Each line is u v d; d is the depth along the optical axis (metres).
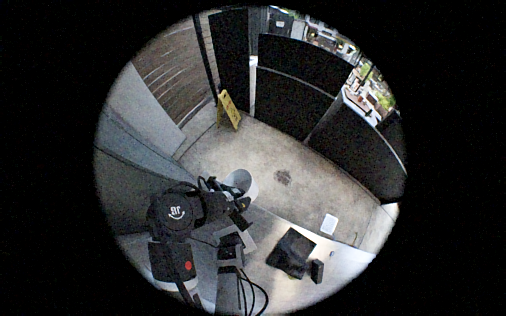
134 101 0.580
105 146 0.148
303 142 1.599
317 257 0.336
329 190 1.316
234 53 0.876
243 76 1.161
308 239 0.376
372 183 1.094
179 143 1.543
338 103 0.856
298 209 1.243
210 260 0.346
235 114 1.546
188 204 0.120
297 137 1.573
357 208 1.168
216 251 0.253
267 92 1.176
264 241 0.389
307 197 1.295
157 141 1.127
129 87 0.442
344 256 0.308
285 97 1.103
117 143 0.245
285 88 0.996
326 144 1.302
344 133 0.965
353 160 1.140
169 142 1.339
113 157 0.191
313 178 1.389
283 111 1.309
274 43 0.596
